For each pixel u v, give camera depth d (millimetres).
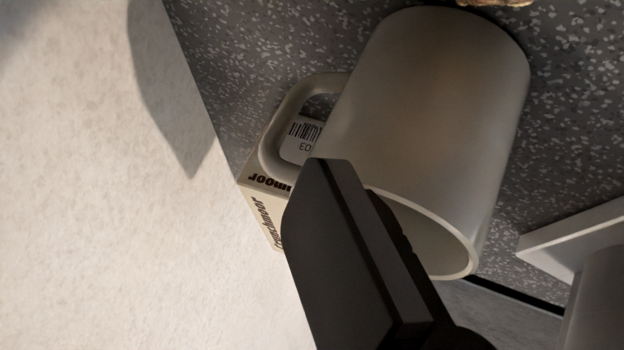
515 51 230
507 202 348
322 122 354
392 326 78
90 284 348
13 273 279
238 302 652
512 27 230
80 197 310
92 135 302
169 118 370
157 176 380
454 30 224
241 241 589
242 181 343
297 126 356
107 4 279
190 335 541
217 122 422
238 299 649
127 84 316
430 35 224
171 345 505
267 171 254
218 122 421
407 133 203
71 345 351
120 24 293
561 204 326
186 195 431
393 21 241
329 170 99
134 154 346
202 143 427
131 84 319
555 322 3002
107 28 285
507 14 226
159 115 357
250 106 379
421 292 89
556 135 276
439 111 208
